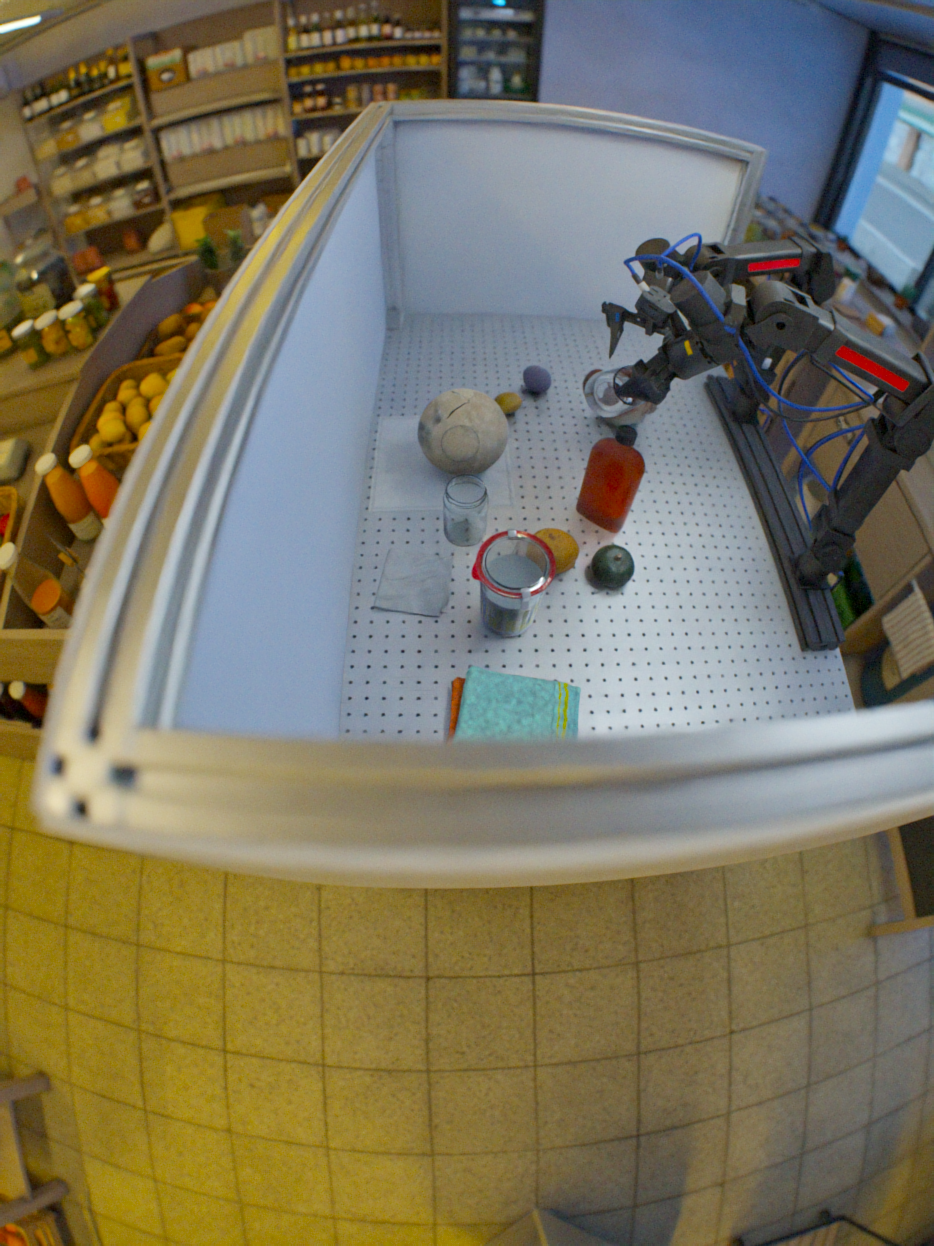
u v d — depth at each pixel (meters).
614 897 1.446
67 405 1.044
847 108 2.213
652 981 1.317
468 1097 1.150
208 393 0.288
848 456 0.679
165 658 0.225
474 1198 0.966
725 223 0.998
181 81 2.084
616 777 0.187
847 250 3.037
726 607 0.890
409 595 0.884
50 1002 1.158
